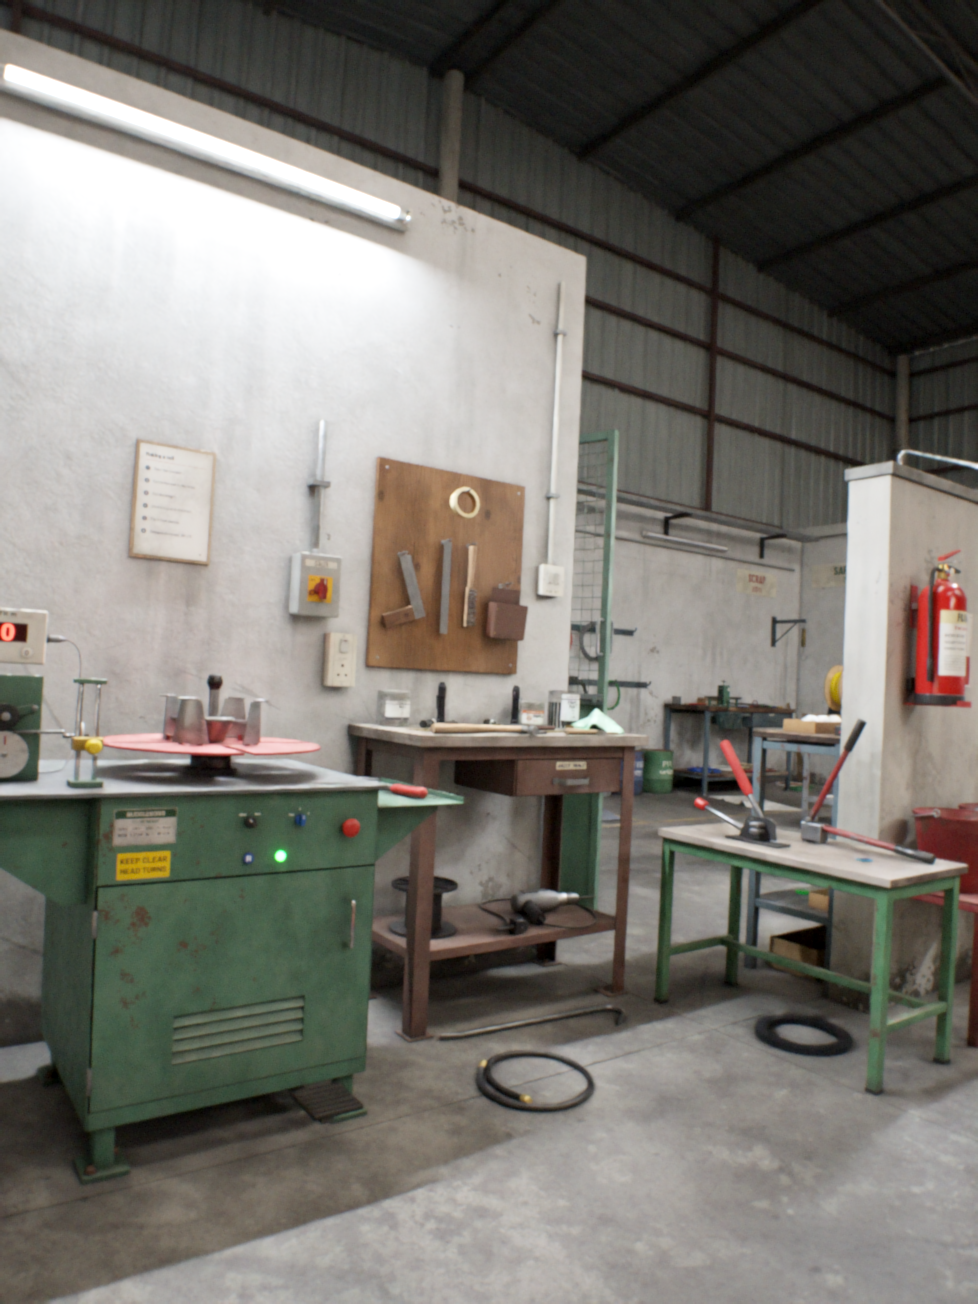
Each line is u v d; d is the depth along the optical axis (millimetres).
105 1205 1560
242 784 1861
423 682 2893
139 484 2367
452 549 2931
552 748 2681
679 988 2919
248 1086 1812
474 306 3002
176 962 1726
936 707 2945
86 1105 1631
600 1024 2576
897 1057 2400
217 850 1776
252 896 1817
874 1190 1728
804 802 6531
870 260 9665
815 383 10744
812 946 3350
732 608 9476
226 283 2506
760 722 8807
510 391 3091
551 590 3154
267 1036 1845
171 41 6288
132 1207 1561
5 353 2179
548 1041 2435
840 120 7596
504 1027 2495
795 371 10517
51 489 2246
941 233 9009
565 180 8429
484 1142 1872
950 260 9470
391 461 2798
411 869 2437
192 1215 1551
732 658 9479
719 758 9366
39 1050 2183
